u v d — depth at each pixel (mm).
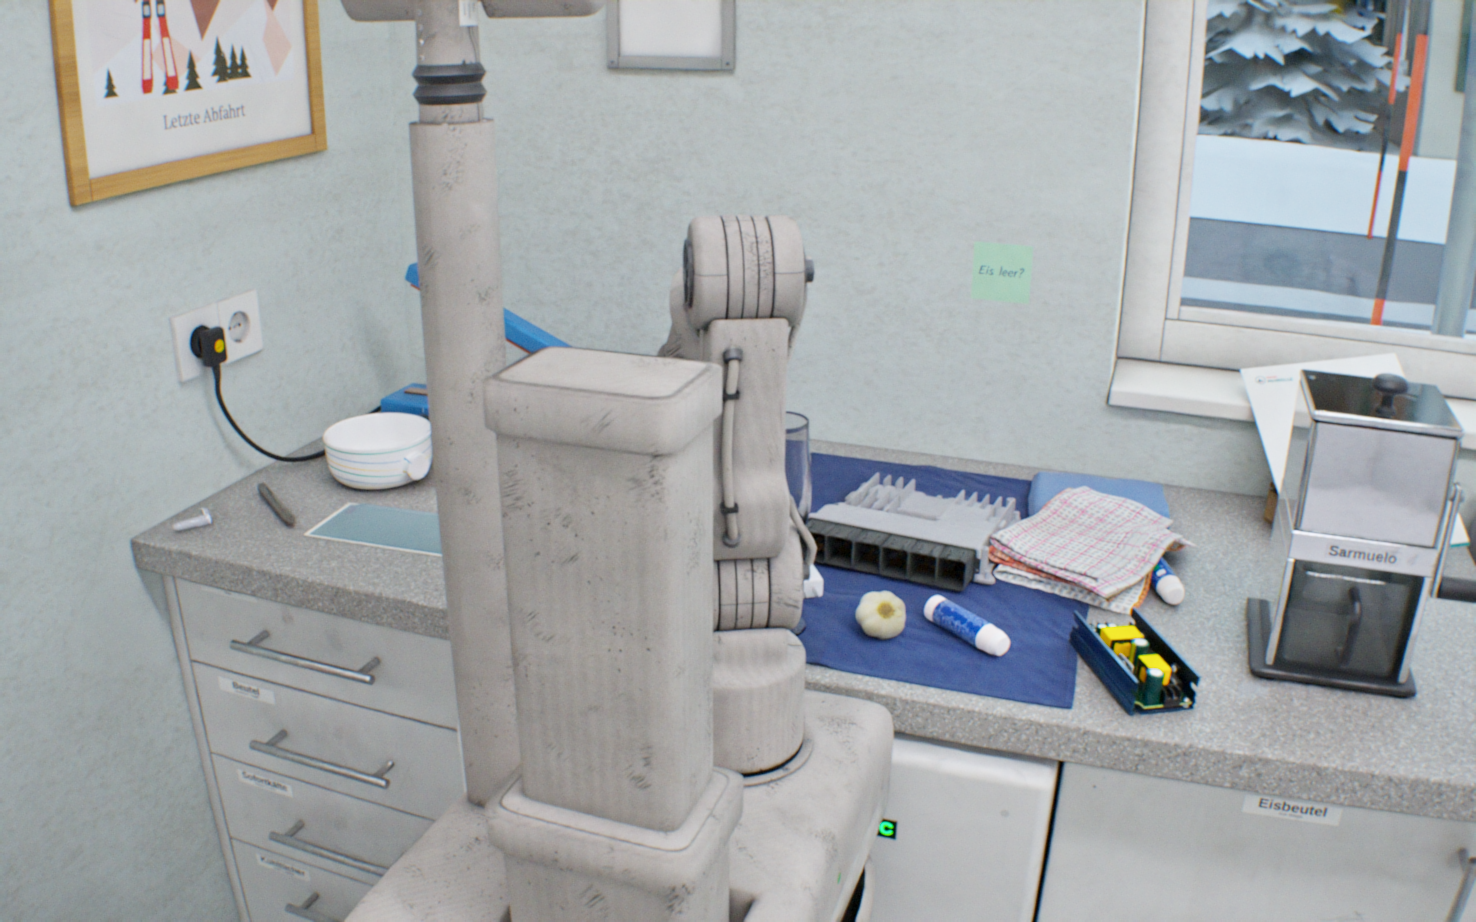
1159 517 1366
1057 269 1510
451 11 677
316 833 1498
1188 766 1004
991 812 1065
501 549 797
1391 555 1015
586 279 1747
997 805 1060
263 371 1577
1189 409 1492
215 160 1419
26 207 1176
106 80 1245
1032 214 1498
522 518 640
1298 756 972
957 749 1085
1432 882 997
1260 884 1060
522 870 714
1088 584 1215
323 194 1644
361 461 1488
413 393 1700
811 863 823
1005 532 1300
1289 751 979
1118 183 1447
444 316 734
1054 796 1151
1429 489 984
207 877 1566
